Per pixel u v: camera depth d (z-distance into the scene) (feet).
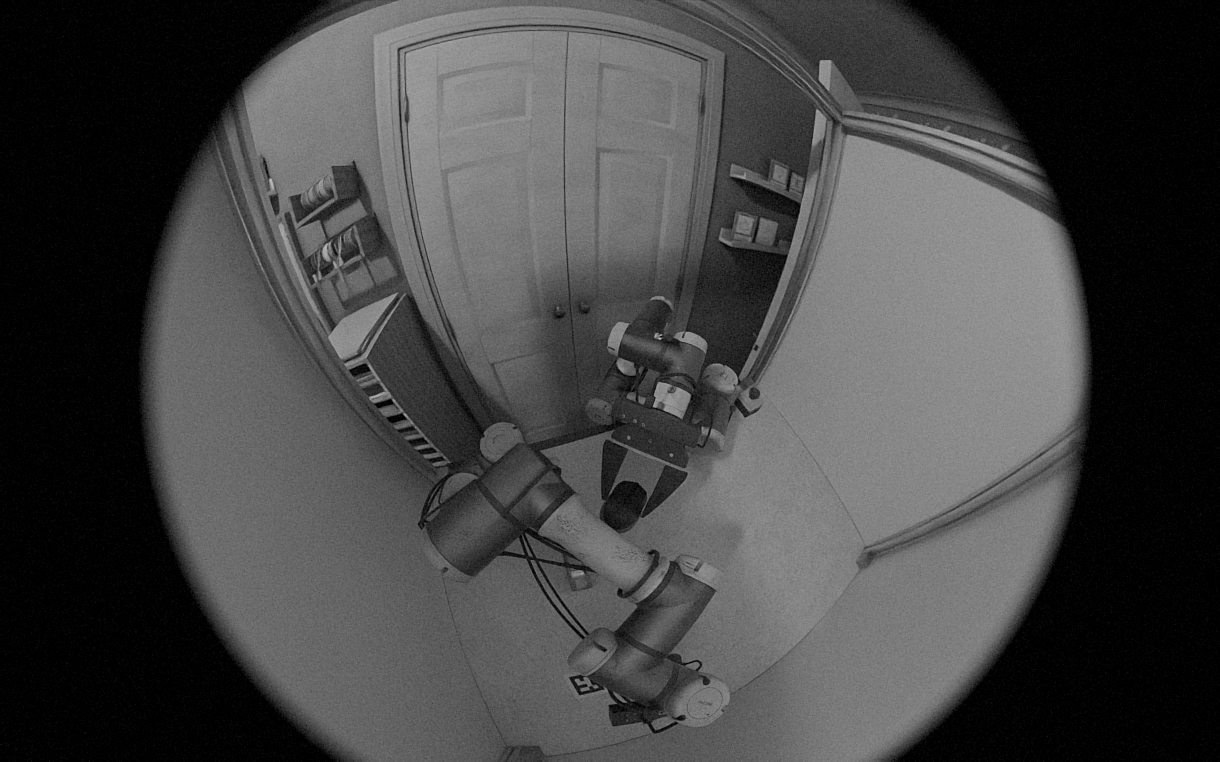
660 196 2.287
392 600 0.522
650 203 2.316
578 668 0.345
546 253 2.371
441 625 0.726
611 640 0.442
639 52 0.839
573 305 2.958
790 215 2.845
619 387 1.951
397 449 1.204
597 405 1.808
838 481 1.615
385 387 1.398
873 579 0.685
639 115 1.487
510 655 0.775
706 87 1.207
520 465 0.717
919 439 0.773
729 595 1.168
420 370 2.113
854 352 1.378
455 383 2.967
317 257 0.873
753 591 1.154
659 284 3.168
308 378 0.529
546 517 0.653
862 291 1.158
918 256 0.571
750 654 0.742
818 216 1.218
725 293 3.685
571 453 2.054
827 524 1.421
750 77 1.028
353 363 1.121
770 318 2.343
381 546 0.707
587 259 2.593
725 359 5.045
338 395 0.748
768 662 0.638
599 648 0.415
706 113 1.487
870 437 1.273
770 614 0.967
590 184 1.971
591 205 2.148
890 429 1.066
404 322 1.838
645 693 0.268
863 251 1.018
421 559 1.009
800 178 2.118
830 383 1.687
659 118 1.540
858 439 1.405
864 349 1.272
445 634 0.689
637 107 1.400
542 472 0.714
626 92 1.240
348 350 1.128
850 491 1.451
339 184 0.612
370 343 1.285
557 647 0.893
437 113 0.815
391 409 1.603
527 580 1.262
